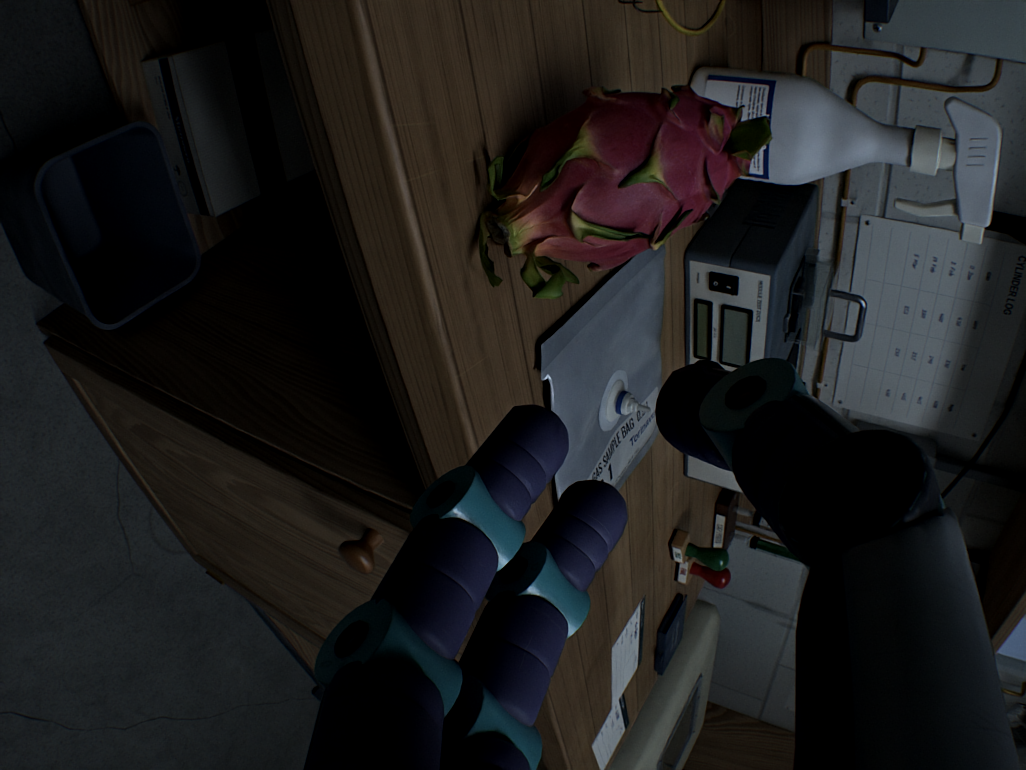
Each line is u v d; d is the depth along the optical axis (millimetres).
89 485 995
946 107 382
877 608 52
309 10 211
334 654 86
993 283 637
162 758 1212
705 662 1087
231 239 946
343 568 647
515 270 325
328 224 924
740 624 1292
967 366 712
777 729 1487
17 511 885
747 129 275
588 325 394
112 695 1087
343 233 341
